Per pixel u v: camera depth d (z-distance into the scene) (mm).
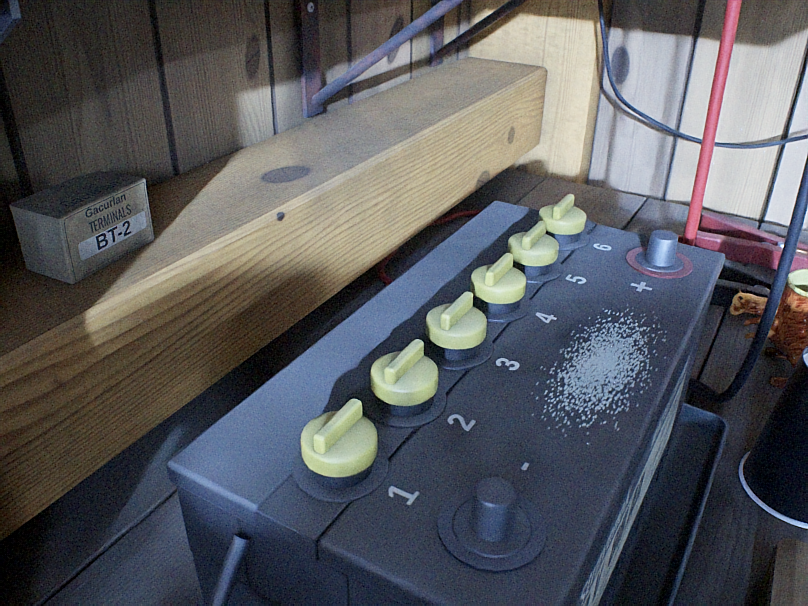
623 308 438
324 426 300
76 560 487
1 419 421
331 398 362
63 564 484
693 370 682
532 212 560
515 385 372
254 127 746
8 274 501
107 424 496
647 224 965
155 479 554
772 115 973
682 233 942
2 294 477
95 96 572
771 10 920
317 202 641
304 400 360
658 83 1032
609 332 415
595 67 1034
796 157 981
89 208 484
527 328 418
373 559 277
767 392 653
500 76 997
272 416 349
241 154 715
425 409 351
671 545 498
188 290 530
